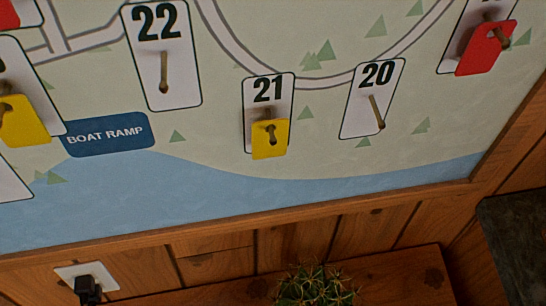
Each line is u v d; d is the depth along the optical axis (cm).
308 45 36.9
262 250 73.9
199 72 37.1
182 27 33.1
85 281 66.3
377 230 76.2
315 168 52.9
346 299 58.7
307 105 43.2
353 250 81.8
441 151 55.3
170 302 79.2
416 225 77.7
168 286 79.0
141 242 58.0
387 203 62.5
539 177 70.9
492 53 39.0
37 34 31.3
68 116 38.4
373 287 81.6
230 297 79.9
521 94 48.4
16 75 33.8
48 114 37.7
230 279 82.0
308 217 61.4
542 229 70.0
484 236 73.4
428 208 72.7
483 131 53.3
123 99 37.9
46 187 46.0
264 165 50.3
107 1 30.3
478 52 38.5
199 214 56.7
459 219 79.2
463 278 87.1
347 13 34.9
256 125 41.0
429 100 46.2
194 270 75.4
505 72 44.8
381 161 54.5
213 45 35.0
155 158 45.5
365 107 45.1
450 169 59.6
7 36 31.0
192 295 79.9
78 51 33.1
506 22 36.2
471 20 38.0
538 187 74.1
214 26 33.6
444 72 43.0
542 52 43.3
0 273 62.9
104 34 32.3
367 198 60.6
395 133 50.1
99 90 36.6
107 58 34.1
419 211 73.0
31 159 42.0
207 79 37.9
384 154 53.3
